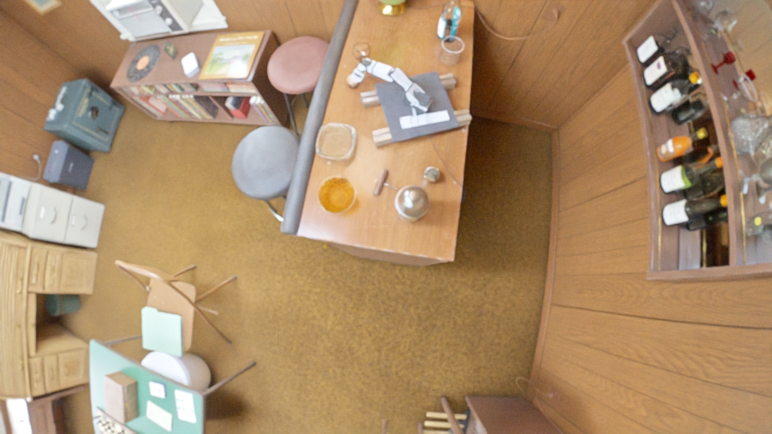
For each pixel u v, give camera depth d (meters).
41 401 1.134
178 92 1.602
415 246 0.955
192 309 1.437
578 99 1.634
